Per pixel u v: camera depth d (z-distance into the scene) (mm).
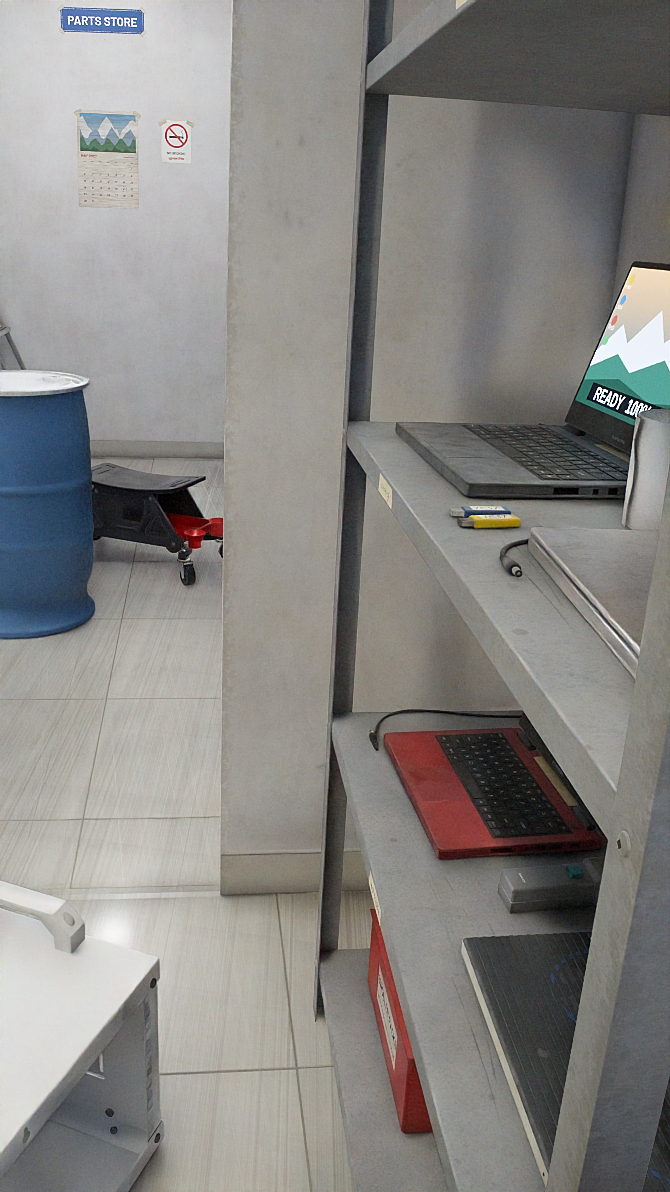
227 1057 1586
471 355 1677
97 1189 1335
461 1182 760
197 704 2763
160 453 5618
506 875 1091
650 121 1519
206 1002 1699
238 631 1797
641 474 888
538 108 1556
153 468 5374
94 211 5156
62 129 5006
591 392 1261
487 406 1710
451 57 952
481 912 1076
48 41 4862
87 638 3163
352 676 1496
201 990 1726
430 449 1125
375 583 1796
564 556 751
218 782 2381
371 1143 1301
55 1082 1109
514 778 1313
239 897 1974
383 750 1407
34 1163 1367
